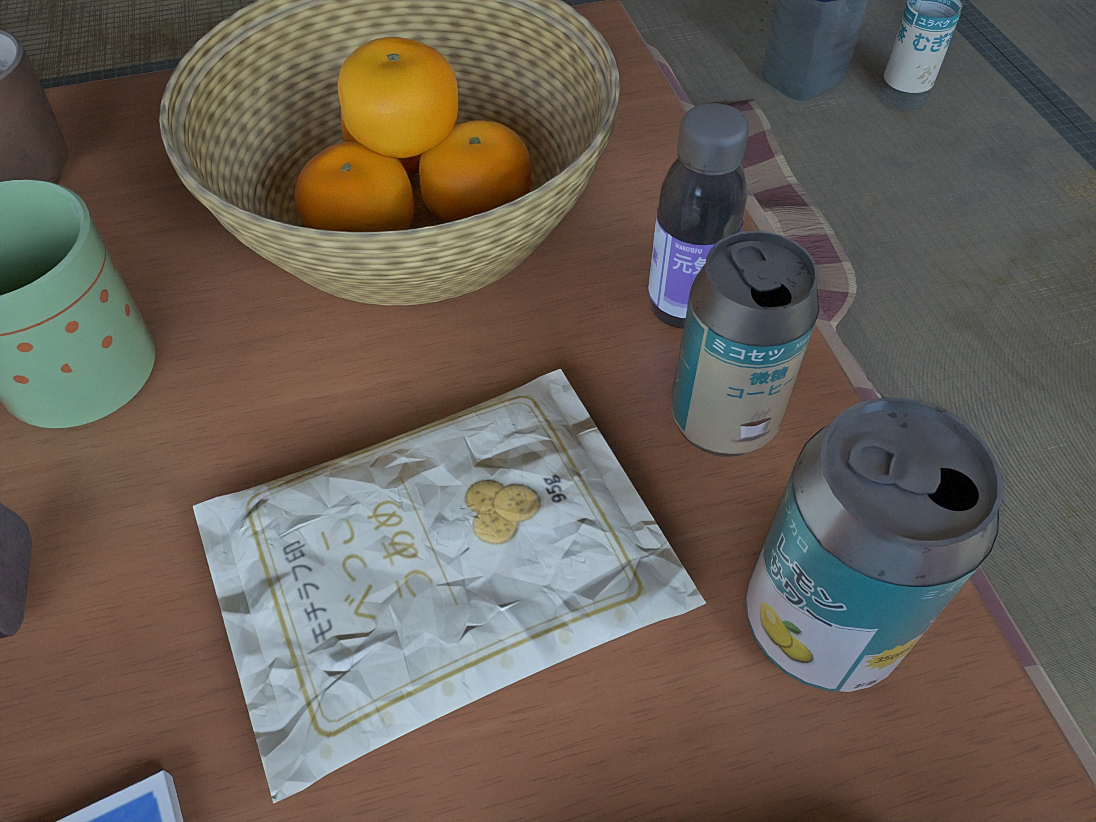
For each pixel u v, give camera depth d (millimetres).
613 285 504
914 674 370
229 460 437
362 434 445
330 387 463
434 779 348
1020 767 348
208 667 376
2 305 377
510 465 401
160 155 578
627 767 350
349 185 476
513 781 347
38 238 444
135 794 337
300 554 378
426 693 348
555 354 474
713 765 350
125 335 438
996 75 1270
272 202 538
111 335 427
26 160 523
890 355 969
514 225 434
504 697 366
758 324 355
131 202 551
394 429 447
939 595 288
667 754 352
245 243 452
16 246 444
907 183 1135
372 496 391
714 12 1376
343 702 344
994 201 1113
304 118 563
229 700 367
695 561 402
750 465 432
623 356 473
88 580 400
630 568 378
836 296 984
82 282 399
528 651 358
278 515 391
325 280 451
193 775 350
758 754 352
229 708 365
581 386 461
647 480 427
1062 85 1254
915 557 274
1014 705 362
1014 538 836
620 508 405
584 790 345
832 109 1228
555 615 363
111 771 351
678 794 343
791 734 356
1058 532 839
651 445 439
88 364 423
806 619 322
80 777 350
